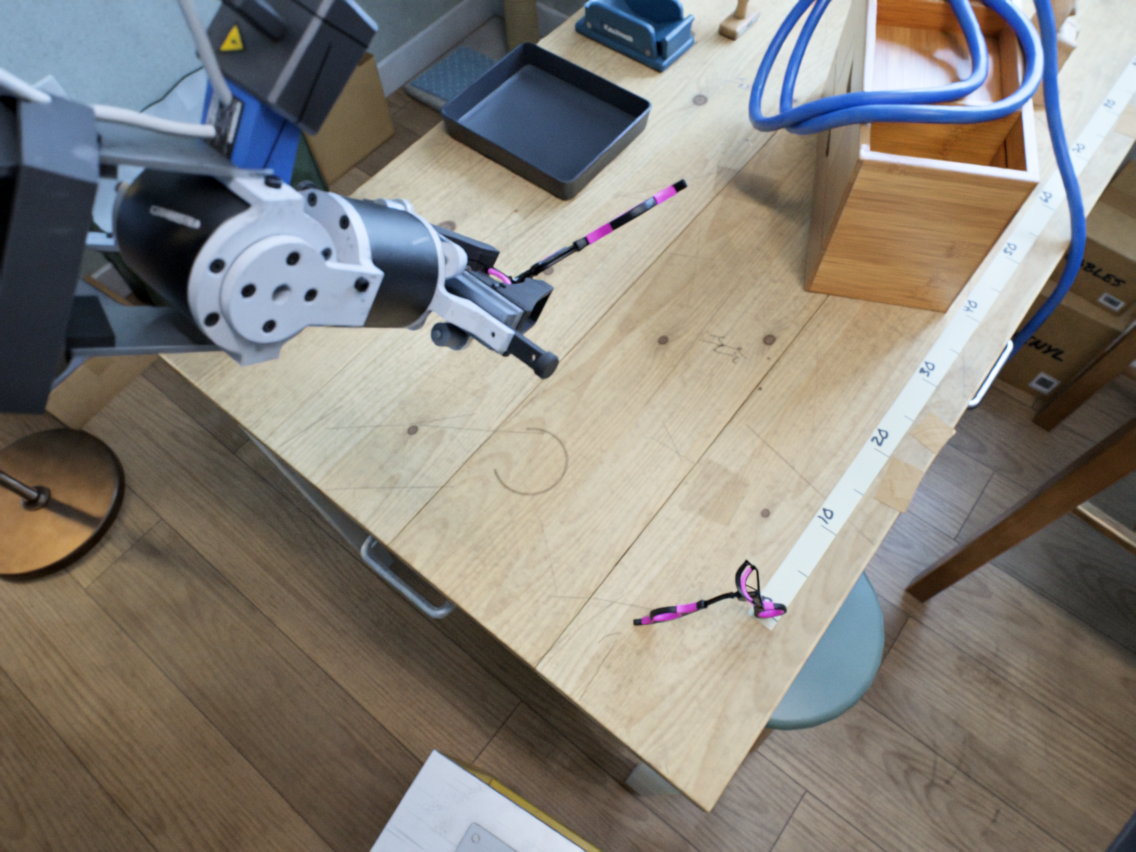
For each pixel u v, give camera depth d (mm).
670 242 820
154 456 1559
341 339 771
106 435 1585
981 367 735
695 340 759
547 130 902
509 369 748
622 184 862
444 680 1334
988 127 665
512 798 1121
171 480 1532
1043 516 993
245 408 735
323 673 1345
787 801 1230
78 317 252
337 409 731
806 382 732
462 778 828
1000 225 652
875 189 648
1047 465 1499
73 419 1567
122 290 1738
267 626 1387
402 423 722
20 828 1239
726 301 781
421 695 1323
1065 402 1451
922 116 613
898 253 707
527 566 653
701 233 825
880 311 770
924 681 1312
